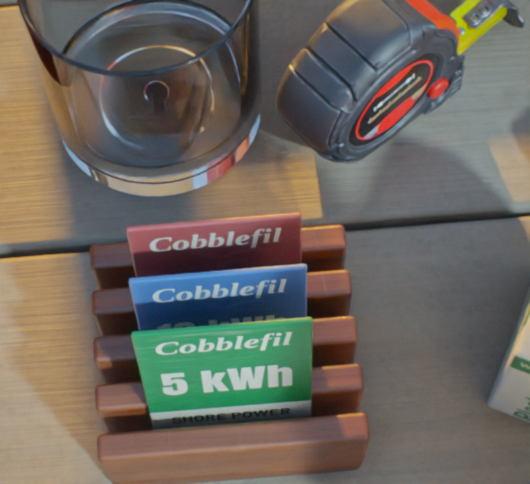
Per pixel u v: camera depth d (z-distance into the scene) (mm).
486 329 473
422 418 460
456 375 467
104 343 427
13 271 488
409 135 506
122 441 413
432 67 477
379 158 503
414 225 501
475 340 472
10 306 482
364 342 473
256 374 398
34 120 513
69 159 506
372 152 504
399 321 476
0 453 459
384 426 459
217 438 412
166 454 411
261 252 401
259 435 413
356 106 453
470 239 488
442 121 509
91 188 500
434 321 475
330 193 497
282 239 396
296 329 376
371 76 443
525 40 523
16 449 459
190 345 379
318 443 412
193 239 392
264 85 517
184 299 389
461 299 478
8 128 512
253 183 500
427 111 507
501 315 475
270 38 526
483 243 487
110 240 493
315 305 439
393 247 488
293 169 502
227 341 379
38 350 474
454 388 465
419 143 505
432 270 484
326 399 425
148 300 388
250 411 421
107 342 427
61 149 508
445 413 461
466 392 464
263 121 511
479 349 470
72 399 466
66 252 499
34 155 507
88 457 458
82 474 455
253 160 504
